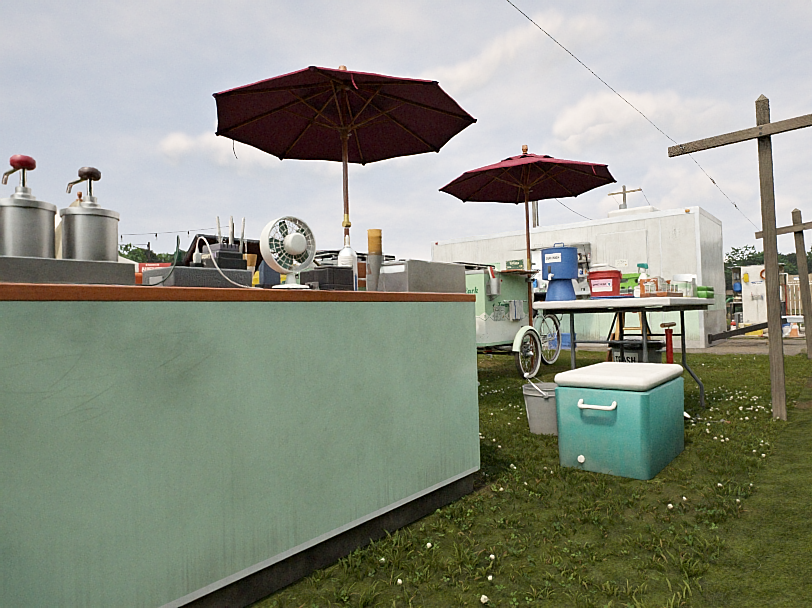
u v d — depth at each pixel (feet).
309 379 4.715
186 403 3.832
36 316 3.142
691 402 12.245
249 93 11.043
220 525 4.001
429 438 6.023
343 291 5.070
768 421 10.134
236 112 11.988
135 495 3.536
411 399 5.802
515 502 6.332
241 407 4.177
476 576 4.570
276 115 12.976
